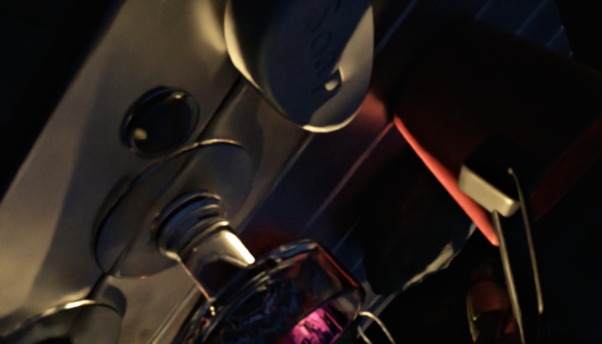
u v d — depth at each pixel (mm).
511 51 300
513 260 229
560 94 276
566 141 265
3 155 192
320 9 188
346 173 368
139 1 176
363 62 231
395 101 335
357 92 239
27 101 188
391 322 1916
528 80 286
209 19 199
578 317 1653
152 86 203
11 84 1012
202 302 356
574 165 352
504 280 1744
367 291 618
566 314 1668
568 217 1665
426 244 435
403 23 287
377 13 266
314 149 316
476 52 305
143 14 180
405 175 401
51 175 200
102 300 278
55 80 181
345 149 342
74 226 227
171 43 195
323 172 344
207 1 193
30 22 960
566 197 1670
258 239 347
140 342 336
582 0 1709
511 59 296
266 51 186
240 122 253
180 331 364
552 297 1685
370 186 411
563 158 355
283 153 296
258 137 270
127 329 315
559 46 477
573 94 275
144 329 328
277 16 174
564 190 355
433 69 312
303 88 219
